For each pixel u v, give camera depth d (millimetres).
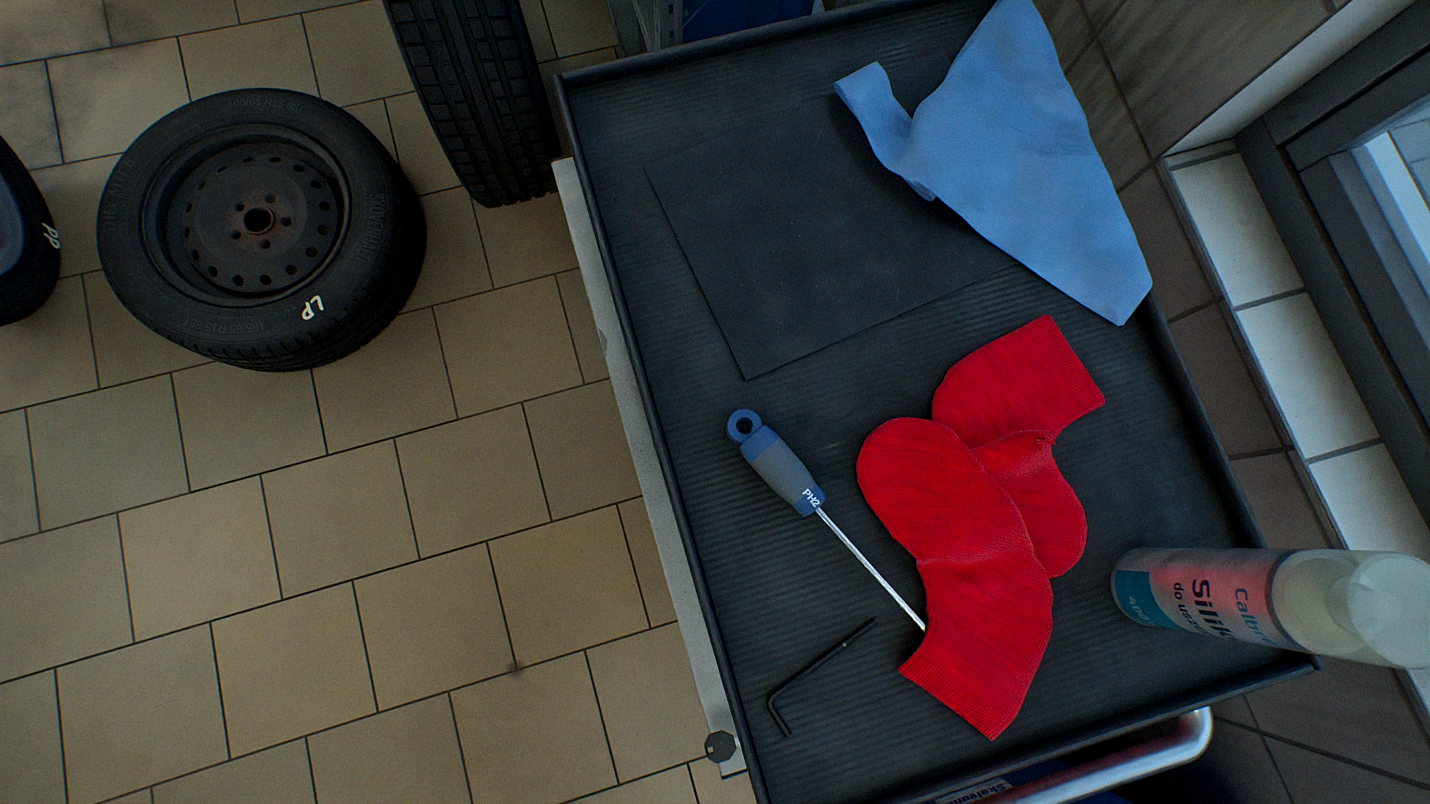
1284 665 555
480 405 1543
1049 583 563
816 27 657
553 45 1732
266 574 1452
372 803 1375
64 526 1456
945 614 551
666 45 1037
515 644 1445
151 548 1453
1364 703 830
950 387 589
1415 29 690
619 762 1409
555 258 1620
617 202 621
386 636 1438
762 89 650
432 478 1506
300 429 1515
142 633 1420
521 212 1639
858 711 544
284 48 1697
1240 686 543
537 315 1590
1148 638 564
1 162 1474
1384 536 798
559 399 1553
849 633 555
